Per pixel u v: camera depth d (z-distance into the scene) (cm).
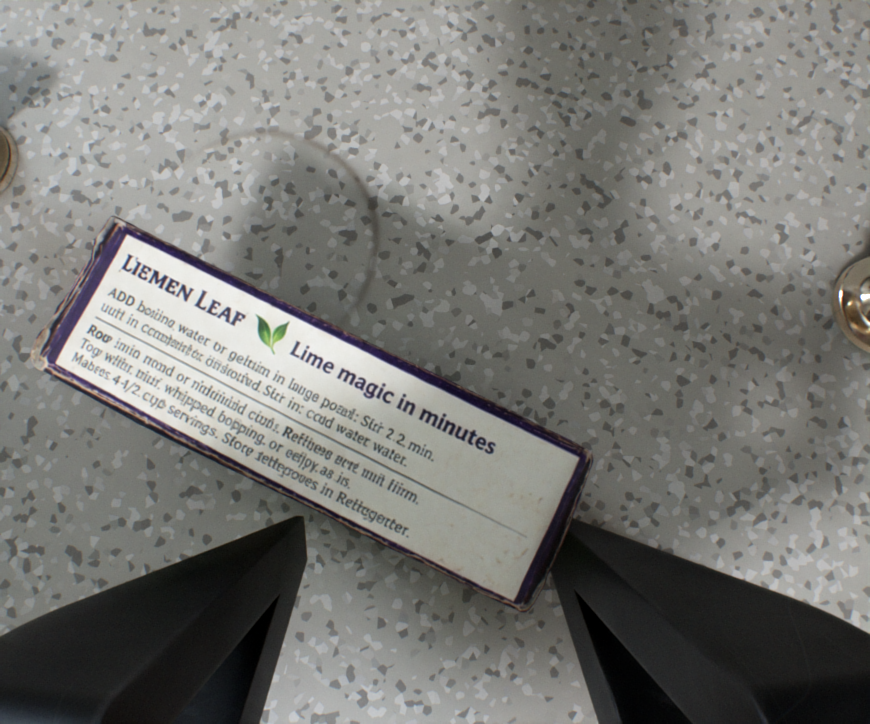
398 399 11.4
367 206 19.5
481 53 20.3
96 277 11.7
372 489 11.1
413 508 11.0
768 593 9.2
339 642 17.5
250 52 20.3
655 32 20.5
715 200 19.6
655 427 18.5
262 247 19.3
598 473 18.3
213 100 20.0
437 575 17.9
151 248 11.8
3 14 20.5
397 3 20.6
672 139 19.9
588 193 19.6
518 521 11.0
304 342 11.5
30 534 17.9
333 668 17.4
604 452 18.4
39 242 19.3
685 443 18.5
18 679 7.0
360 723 17.2
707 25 20.6
